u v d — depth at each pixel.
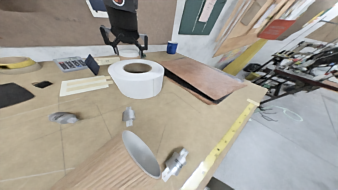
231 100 0.320
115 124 0.202
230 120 0.250
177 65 0.486
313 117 1.429
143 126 0.206
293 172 0.812
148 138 0.188
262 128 1.146
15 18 0.274
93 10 0.346
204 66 0.523
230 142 0.202
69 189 0.080
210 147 0.188
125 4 0.167
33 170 0.134
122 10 0.191
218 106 0.288
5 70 0.272
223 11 0.746
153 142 0.183
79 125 0.191
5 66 0.266
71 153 0.154
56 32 0.341
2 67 0.267
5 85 0.247
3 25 0.273
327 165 0.893
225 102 0.307
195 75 0.419
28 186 0.122
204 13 0.629
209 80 0.398
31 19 0.291
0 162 0.136
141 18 0.458
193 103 0.285
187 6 0.534
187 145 0.186
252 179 0.739
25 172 0.131
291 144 1.022
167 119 0.228
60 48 0.384
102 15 0.370
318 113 1.524
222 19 0.819
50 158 0.146
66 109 0.216
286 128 1.192
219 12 0.715
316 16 1.993
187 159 0.167
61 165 0.141
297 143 1.041
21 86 0.253
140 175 0.085
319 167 0.870
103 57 0.472
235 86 0.384
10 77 0.277
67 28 0.348
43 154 0.149
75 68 0.341
